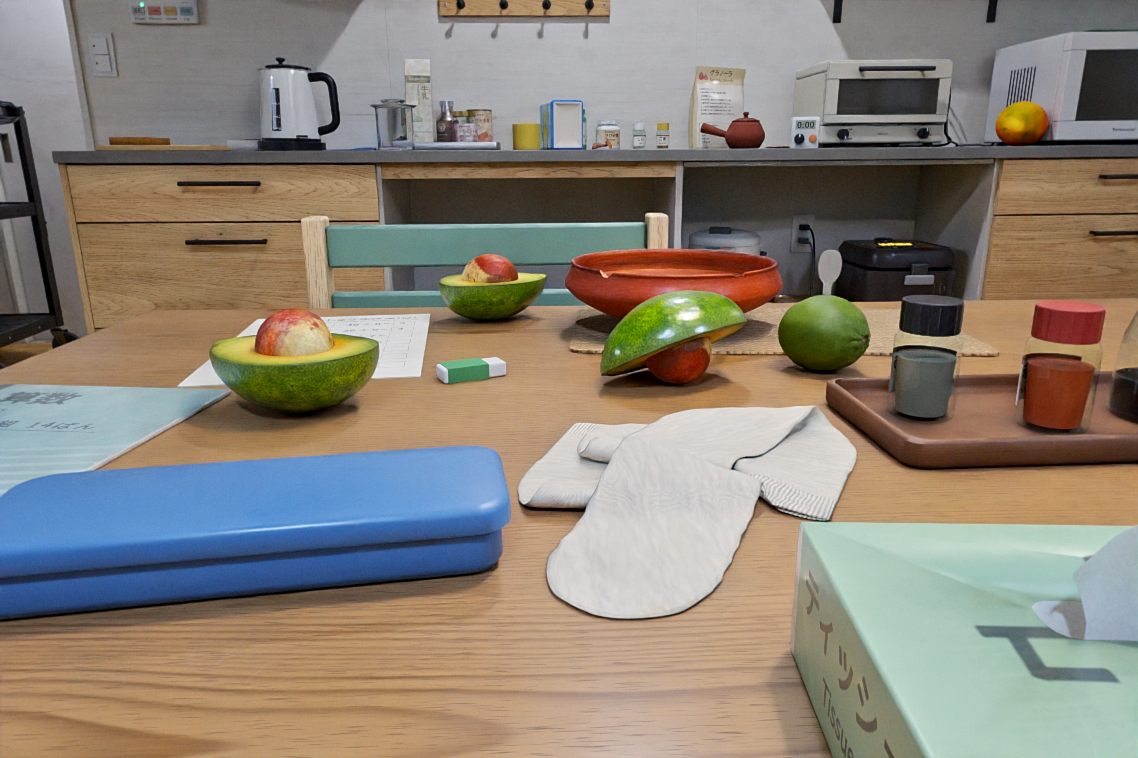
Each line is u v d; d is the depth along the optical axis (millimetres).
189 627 298
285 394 506
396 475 351
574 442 478
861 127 2155
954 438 437
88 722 249
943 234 2357
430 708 253
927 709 178
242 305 2090
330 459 370
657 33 2369
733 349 699
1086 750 166
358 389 538
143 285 2066
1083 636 224
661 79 2404
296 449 476
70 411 537
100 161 1970
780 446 469
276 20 2321
